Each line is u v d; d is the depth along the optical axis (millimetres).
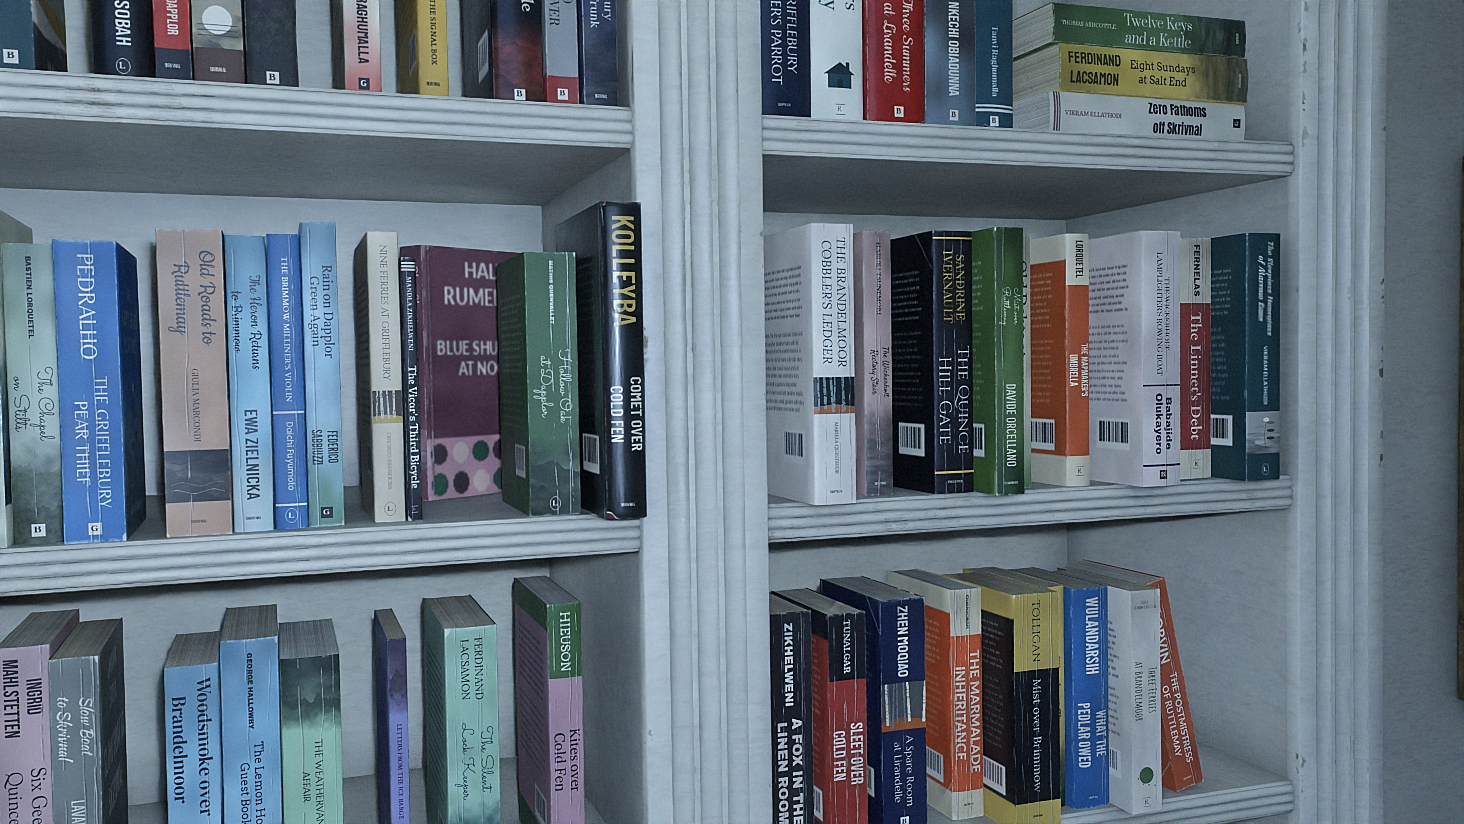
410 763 1136
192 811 792
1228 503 1037
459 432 990
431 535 819
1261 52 1082
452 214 1132
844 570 1276
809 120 902
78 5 1027
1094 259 1038
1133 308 993
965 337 959
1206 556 1162
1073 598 1002
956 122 959
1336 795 1083
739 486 888
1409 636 1551
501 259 1023
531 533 844
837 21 924
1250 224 1099
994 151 953
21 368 756
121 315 777
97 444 762
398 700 827
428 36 817
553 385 856
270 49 797
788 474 939
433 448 971
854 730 911
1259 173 1040
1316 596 1068
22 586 741
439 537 822
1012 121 995
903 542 1298
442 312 976
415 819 1010
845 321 897
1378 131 1069
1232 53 1037
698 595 879
